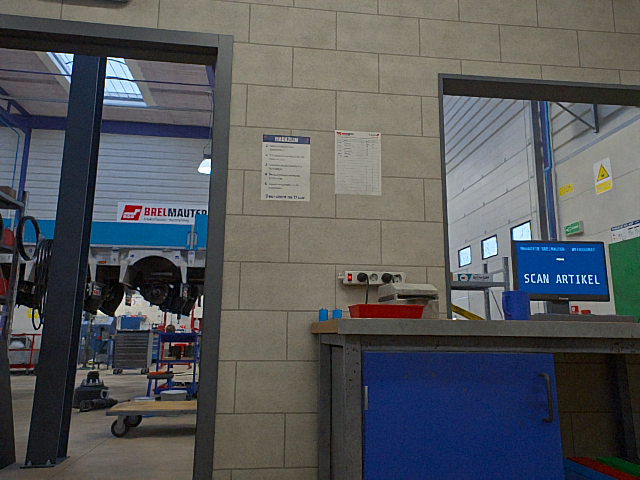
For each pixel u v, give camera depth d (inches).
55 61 534.29
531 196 309.94
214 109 86.56
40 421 139.25
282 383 77.34
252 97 85.84
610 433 82.23
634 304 202.47
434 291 64.63
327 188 84.35
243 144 84.02
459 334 53.92
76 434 180.02
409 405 52.90
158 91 591.31
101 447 159.24
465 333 54.02
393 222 84.64
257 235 81.32
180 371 484.78
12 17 83.05
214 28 87.42
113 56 90.04
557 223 286.14
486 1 95.36
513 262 76.56
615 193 240.73
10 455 139.93
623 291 208.60
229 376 76.58
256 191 82.73
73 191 152.28
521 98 98.62
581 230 262.28
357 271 80.54
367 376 52.94
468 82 92.49
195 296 368.19
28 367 439.40
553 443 54.02
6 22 82.77
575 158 271.97
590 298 75.89
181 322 635.34
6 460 137.57
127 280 310.80
